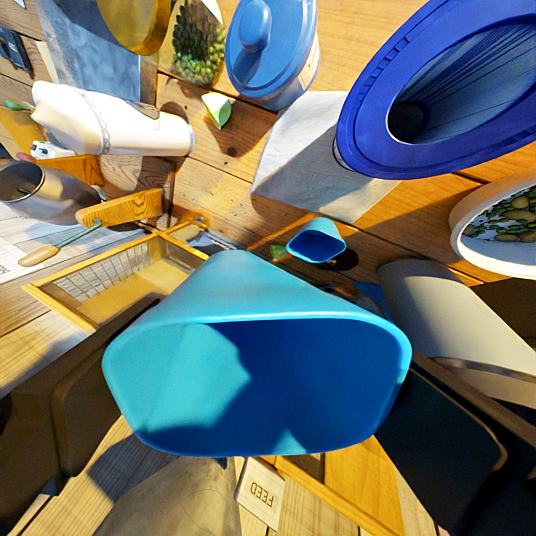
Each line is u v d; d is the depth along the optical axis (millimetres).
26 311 322
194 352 71
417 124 169
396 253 263
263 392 58
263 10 110
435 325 156
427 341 150
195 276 59
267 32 118
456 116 123
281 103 189
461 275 243
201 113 255
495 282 315
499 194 136
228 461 171
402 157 106
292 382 60
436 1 72
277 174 263
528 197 165
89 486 205
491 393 108
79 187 302
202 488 148
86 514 191
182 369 62
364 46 154
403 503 267
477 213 146
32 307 330
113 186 463
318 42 155
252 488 121
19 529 176
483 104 102
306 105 195
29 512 184
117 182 442
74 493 199
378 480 157
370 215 244
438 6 72
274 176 267
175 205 425
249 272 56
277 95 167
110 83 283
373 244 270
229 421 51
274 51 133
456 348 134
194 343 75
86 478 208
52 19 240
